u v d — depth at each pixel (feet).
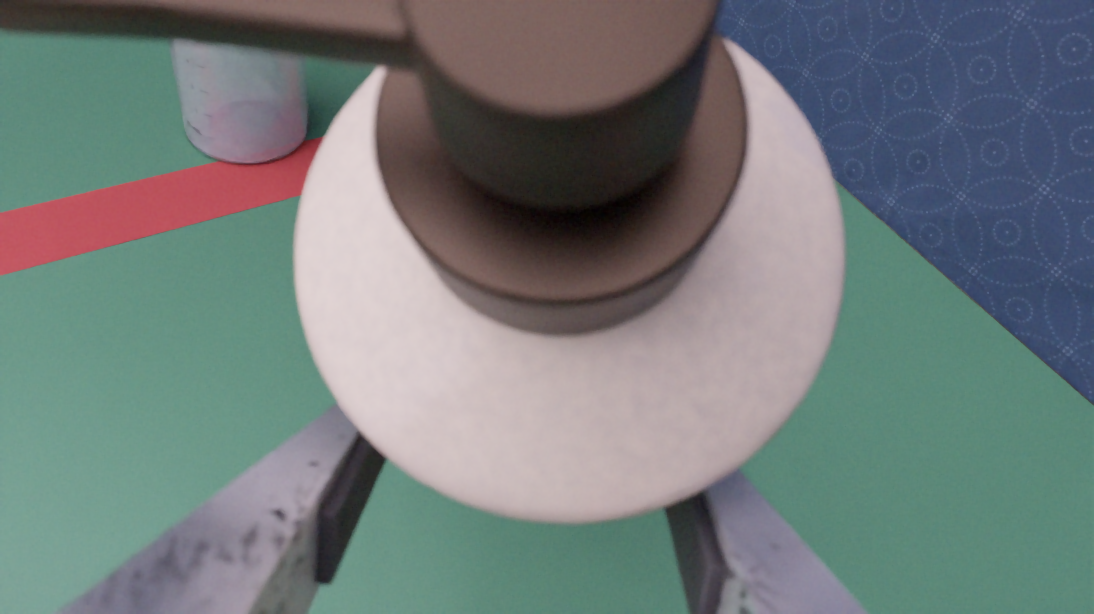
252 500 0.281
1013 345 1.225
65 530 0.816
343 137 0.319
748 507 0.325
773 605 0.258
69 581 0.784
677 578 0.888
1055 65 1.077
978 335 1.227
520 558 0.874
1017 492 1.042
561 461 0.279
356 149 0.308
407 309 0.276
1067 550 0.995
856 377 1.130
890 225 1.370
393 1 0.165
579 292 0.202
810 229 0.295
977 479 1.045
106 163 1.170
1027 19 1.089
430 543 0.869
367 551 0.852
